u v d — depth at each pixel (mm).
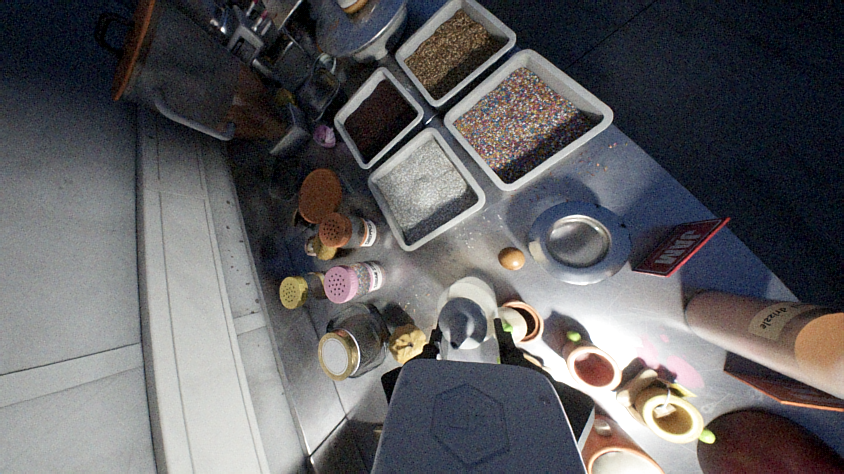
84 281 252
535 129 305
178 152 423
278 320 425
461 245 355
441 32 390
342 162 500
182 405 238
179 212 362
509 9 1232
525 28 1180
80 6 444
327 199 394
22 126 271
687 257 196
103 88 401
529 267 307
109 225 304
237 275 426
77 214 279
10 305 194
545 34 1128
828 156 642
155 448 220
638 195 260
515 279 313
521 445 85
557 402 101
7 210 224
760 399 193
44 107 304
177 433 222
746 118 756
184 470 210
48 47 348
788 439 161
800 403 149
